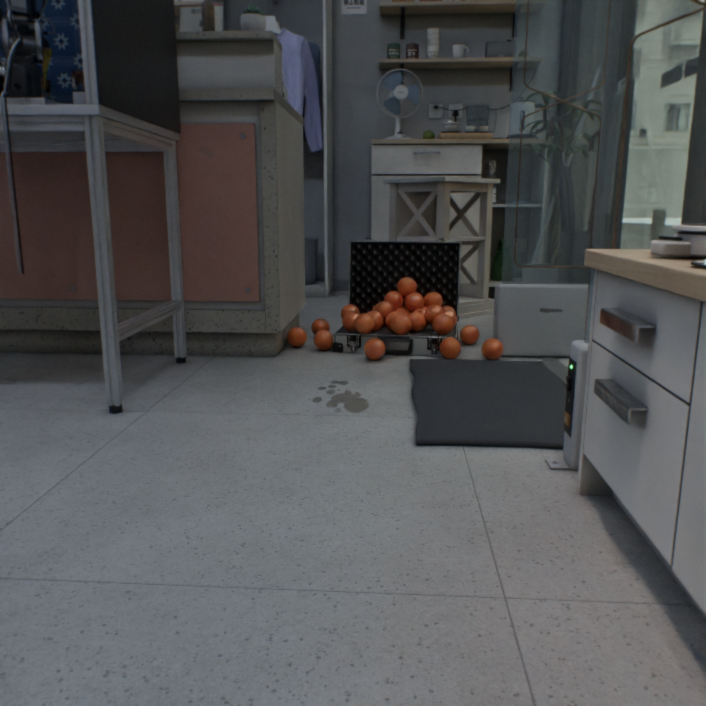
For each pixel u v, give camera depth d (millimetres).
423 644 812
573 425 1329
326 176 3836
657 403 876
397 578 957
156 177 2262
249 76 2179
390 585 939
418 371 2117
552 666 773
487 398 1843
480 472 1342
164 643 813
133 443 1504
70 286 2364
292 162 2565
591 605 892
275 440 1525
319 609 882
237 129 2211
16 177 2294
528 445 1478
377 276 2731
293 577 959
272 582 946
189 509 1175
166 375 2117
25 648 803
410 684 744
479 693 730
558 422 1633
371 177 3814
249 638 823
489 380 2036
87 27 1519
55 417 1690
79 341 2426
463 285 3460
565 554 1024
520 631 837
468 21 3940
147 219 2295
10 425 1627
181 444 1498
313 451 1457
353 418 1686
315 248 4084
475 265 3864
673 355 828
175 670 765
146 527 1108
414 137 4101
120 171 2266
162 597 909
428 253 2678
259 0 3991
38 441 1516
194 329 2361
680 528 800
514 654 794
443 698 722
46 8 2096
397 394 1905
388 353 2409
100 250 1639
